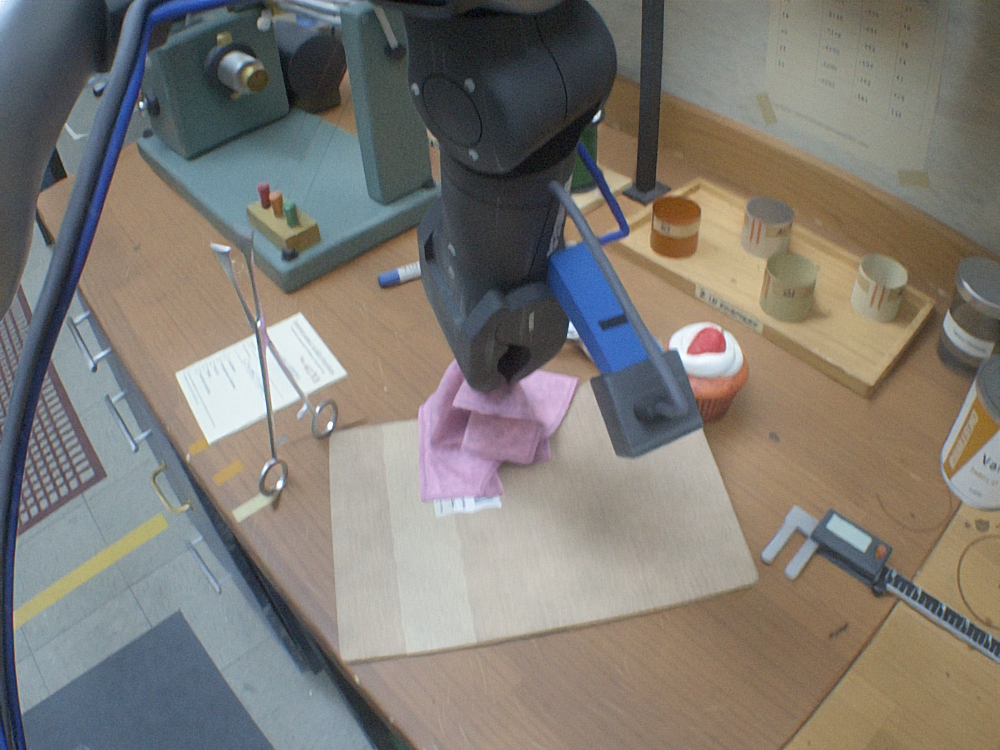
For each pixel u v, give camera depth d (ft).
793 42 2.521
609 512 1.891
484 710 1.555
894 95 2.307
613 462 1.991
